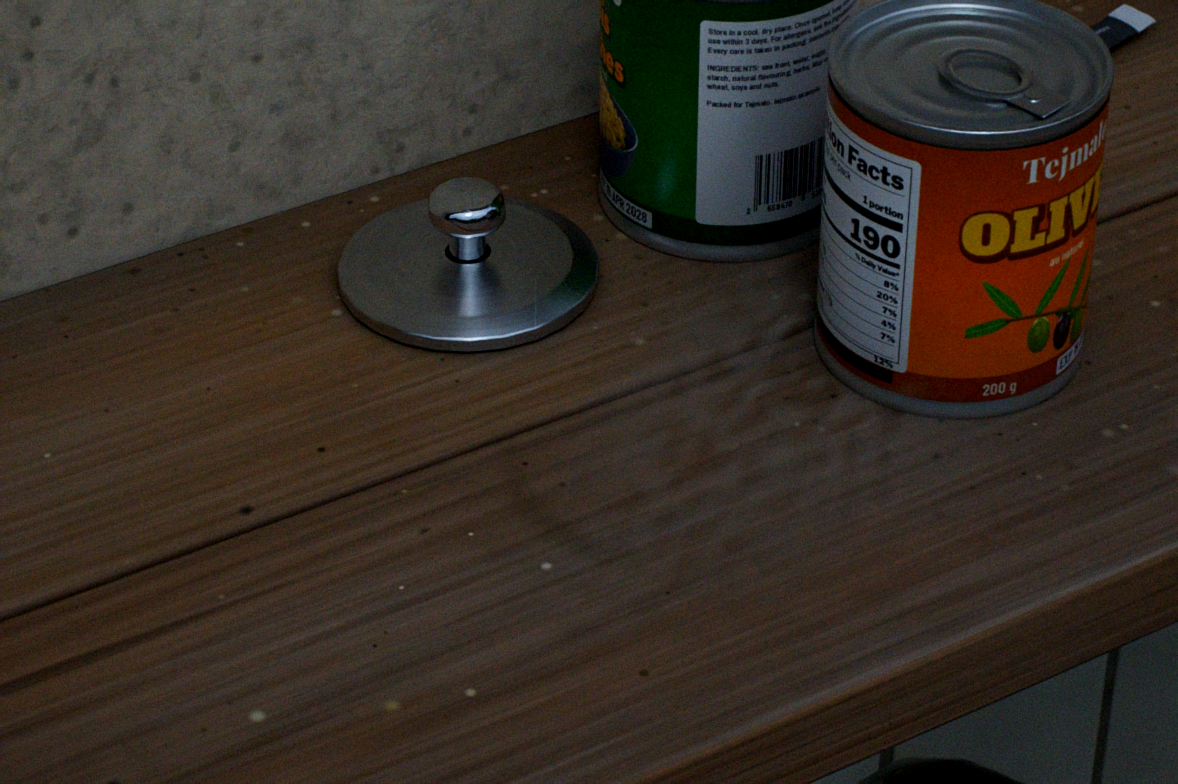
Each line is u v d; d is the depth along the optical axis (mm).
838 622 713
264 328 807
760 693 694
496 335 796
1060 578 726
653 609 717
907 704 710
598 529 740
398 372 791
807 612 716
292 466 760
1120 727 1146
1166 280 824
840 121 751
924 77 754
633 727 685
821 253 783
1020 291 756
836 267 773
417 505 747
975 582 725
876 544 736
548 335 804
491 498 749
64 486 754
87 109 805
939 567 729
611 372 792
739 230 825
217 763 675
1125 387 786
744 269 829
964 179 735
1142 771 1168
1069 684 1114
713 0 787
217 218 846
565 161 872
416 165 873
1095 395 783
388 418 776
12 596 721
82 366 793
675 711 689
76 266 829
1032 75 752
